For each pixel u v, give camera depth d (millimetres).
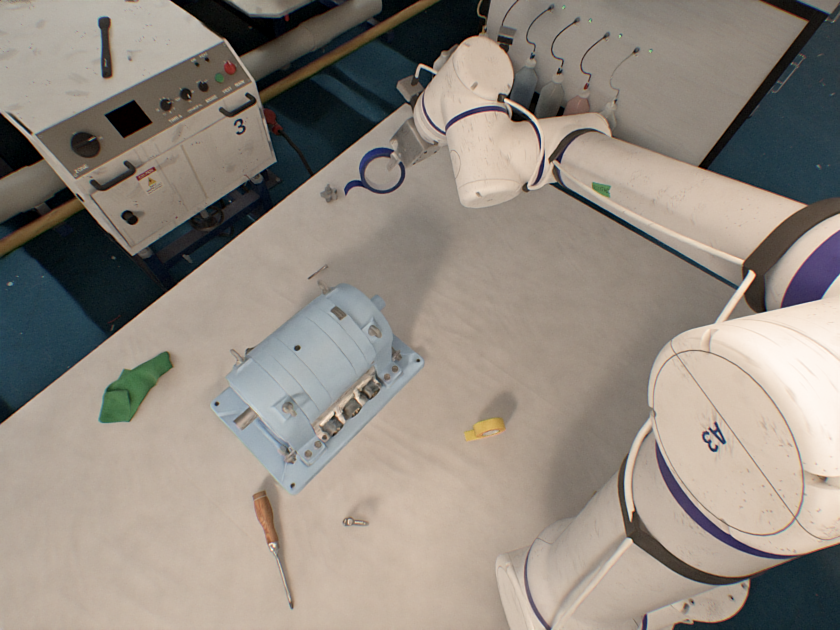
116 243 2030
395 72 2954
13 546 901
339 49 1990
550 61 2354
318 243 1290
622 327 1225
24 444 990
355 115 2738
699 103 2025
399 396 1095
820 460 200
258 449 1005
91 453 990
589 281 1288
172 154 1408
